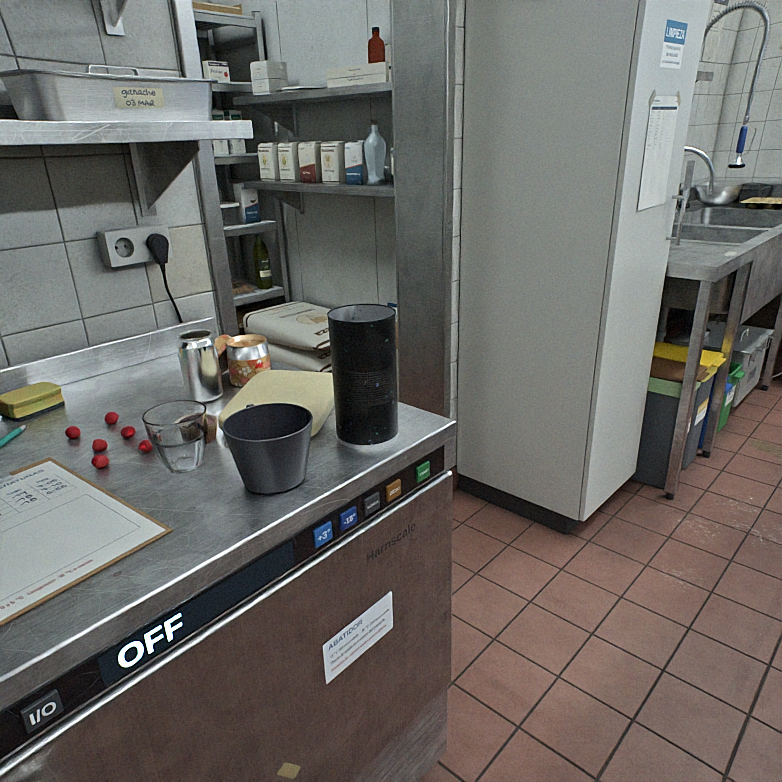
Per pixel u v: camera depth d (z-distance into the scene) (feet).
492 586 6.443
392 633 3.368
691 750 4.729
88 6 3.668
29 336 3.847
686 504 7.743
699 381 7.397
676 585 6.396
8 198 3.589
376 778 3.702
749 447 9.045
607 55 5.297
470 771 4.609
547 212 6.100
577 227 5.943
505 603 6.212
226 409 3.268
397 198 6.905
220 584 2.342
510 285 6.637
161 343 4.392
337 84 8.272
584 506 6.911
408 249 7.026
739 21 11.513
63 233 3.849
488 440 7.539
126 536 2.399
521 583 6.477
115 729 2.160
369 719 3.407
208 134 3.461
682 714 5.008
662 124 5.833
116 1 3.659
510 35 5.805
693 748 4.744
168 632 2.216
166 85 3.413
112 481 2.822
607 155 5.552
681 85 5.946
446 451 3.328
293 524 2.551
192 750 2.461
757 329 10.516
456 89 6.238
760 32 11.426
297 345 9.444
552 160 5.905
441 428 3.222
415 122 6.433
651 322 6.998
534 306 6.520
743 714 5.005
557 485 7.058
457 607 6.176
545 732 4.888
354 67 7.989
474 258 6.841
